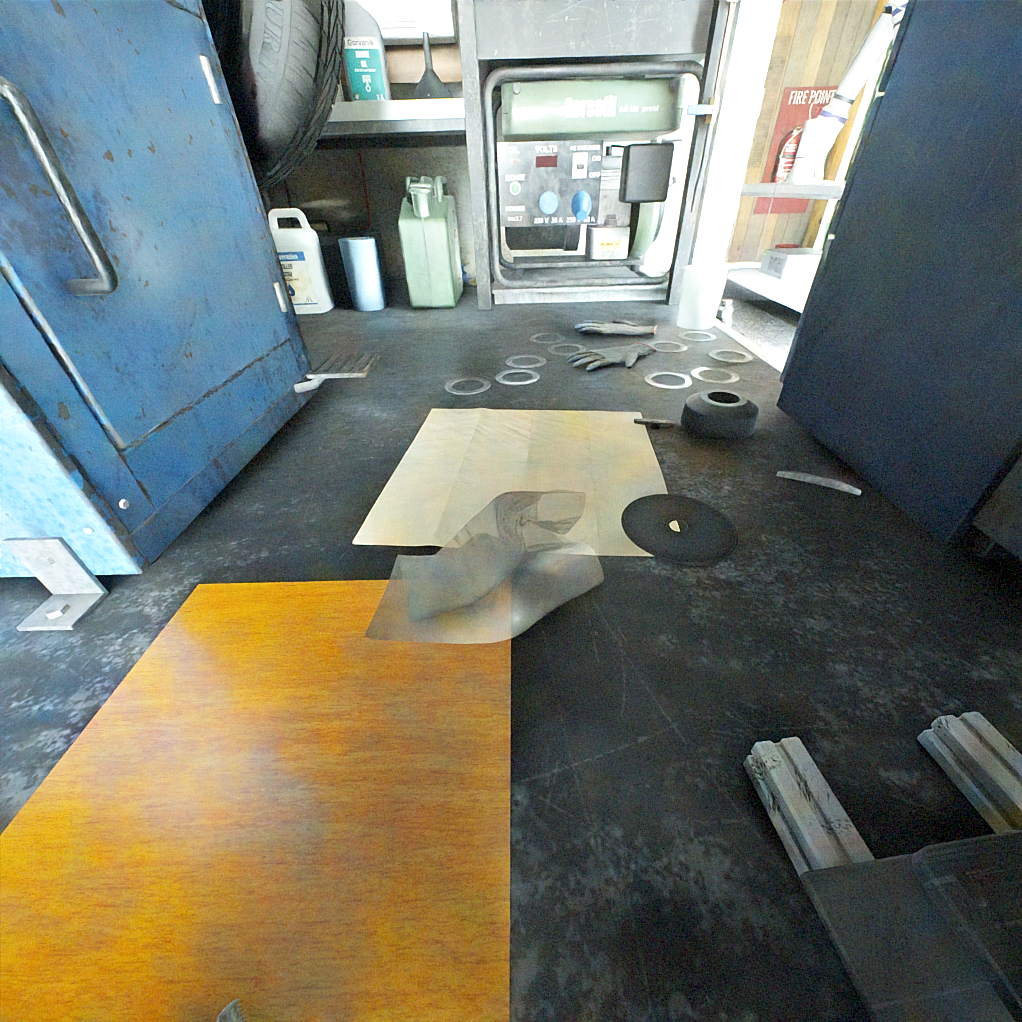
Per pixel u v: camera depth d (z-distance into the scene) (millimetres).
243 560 469
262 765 299
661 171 1263
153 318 436
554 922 233
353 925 233
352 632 387
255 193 621
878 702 327
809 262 3351
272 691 343
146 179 432
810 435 668
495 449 653
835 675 345
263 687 346
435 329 1224
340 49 712
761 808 273
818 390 647
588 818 271
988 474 415
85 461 368
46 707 339
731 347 1030
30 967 223
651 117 1199
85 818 276
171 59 468
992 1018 180
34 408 332
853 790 280
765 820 268
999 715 317
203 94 515
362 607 410
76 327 359
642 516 509
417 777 291
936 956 195
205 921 235
